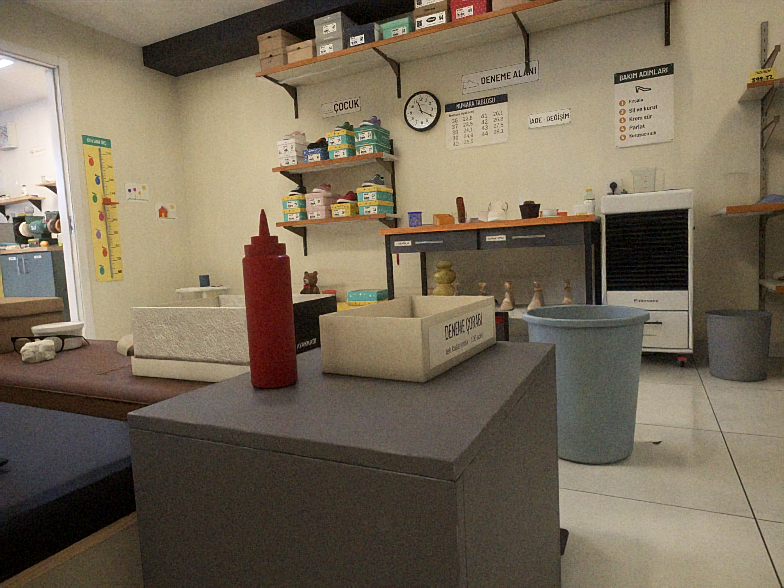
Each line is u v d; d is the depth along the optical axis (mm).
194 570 504
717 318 2337
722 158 2741
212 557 491
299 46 3420
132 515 592
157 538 525
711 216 2767
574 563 1066
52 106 3601
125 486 580
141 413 522
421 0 3014
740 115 2687
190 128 4413
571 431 1527
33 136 5412
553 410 756
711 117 2745
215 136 4298
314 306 1002
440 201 3471
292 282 4092
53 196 5361
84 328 3690
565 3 2733
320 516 427
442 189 3456
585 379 1480
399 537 395
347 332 631
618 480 1421
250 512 463
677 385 2293
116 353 1276
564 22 2969
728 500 1285
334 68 3497
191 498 496
